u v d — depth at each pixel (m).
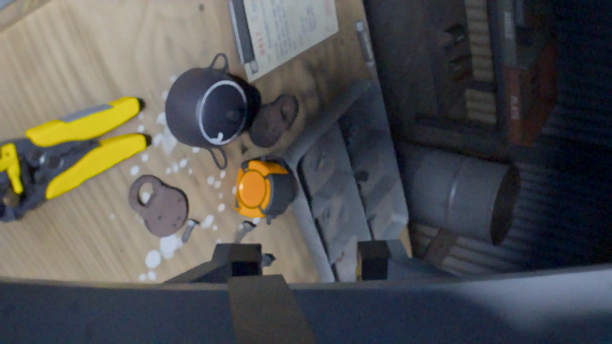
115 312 0.121
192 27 0.698
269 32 0.800
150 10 0.643
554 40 2.653
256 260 0.171
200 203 0.772
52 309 0.120
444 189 2.548
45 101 0.562
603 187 2.984
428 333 0.113
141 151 0.678
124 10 0.615
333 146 0.962
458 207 2.511
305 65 0.883
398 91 2.792
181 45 0.691
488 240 2.485
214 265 0.166
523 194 3.114
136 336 0.112
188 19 0.691
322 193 0.957
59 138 0.561
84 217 0.630
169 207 0.714
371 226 1.132
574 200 2.972
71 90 0.585
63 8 0.554
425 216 2.651
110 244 0.666
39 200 0.560
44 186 0.561
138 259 0.705
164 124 0.697
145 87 0.663
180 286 0.134
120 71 0.630
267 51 0.805
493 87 3.032
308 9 0.854
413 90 2.907
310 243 0.963
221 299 0.128
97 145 0.604
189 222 0.752
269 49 0.808
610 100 2.795
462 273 2.783
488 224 2.421
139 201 0.690
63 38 0.563
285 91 0.859
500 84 2.503
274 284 0.131
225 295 0.130
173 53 0.685
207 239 0.795
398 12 2.653
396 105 2.803
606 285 0.126
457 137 3.451
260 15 0.779
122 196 0.668
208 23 0.717
